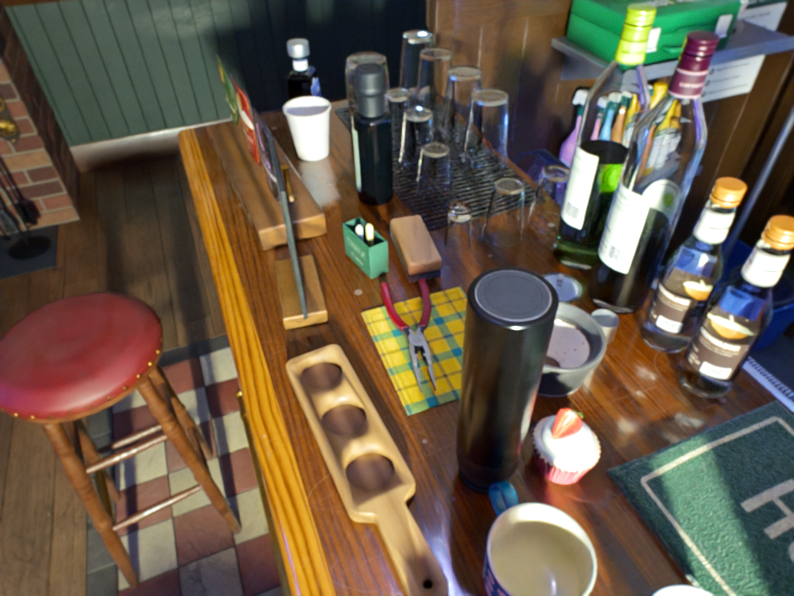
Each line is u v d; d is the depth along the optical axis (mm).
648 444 637
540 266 868
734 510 570
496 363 444
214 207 1003
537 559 538
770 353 2087
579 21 1320
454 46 1314
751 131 1910
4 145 2475
